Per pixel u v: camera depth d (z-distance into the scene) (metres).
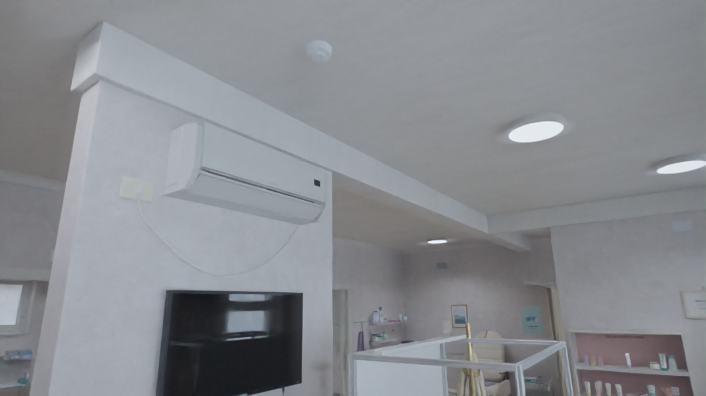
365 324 6.652
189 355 1.513
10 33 1.549
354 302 6.504
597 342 4.032
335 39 1.613
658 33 1.607
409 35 1.596
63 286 1.290
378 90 2.002
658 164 3.096
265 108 2.099
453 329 7.123
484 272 7.004
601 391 3.851
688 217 3.820
